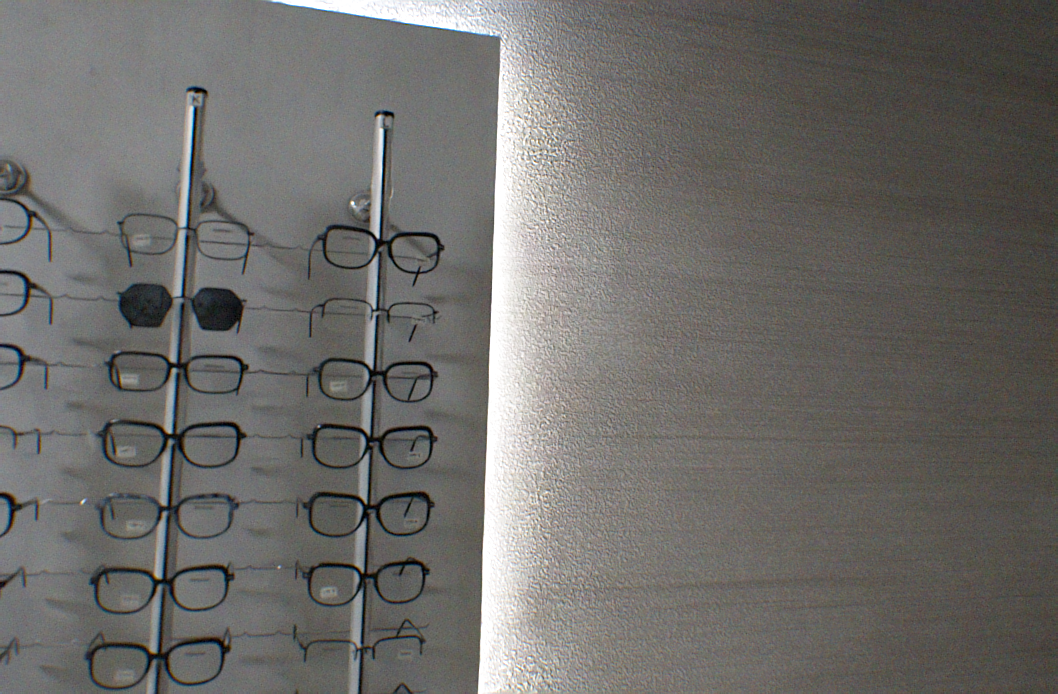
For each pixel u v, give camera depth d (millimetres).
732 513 1432
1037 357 1646
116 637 1071
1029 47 1704
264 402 1145
